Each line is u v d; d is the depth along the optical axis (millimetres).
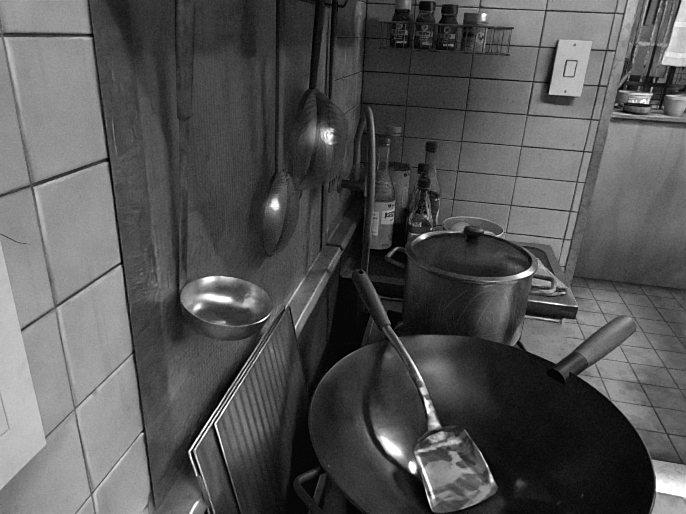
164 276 458
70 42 316
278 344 716
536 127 1331
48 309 324
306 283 961
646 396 2131
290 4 713
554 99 1299
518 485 618
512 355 724
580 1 1211
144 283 424
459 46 1295
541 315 1119
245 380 607
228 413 558
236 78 564
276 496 671
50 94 305
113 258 385
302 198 900
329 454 552
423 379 726
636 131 2835
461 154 1393
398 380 716
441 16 1278
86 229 351
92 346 372
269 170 706
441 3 1267
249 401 611
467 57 1301
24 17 280
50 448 341
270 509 646
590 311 2785
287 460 714
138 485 461
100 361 384
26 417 267
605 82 1263
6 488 308
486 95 1326
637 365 2333
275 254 778
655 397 2125
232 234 605
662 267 3082
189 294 493
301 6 762
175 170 458
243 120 597
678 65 2817
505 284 808
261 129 659
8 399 254
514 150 1363
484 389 719
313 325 950
